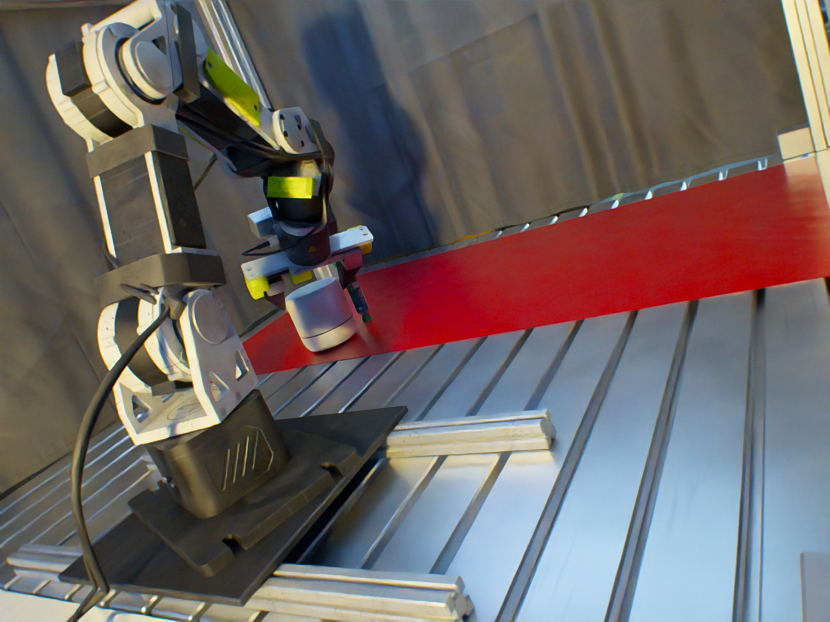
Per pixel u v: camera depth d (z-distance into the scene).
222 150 0.650
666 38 0.917
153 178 0.460
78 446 0.354
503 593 0.319
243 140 0.607
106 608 0.460
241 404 0.459
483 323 0.709
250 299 1.220
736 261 0.599
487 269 0.920
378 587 0.333
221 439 0.443
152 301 0.428
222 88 0.571
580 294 0.677
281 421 0.588
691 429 0.386
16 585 0.537
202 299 0.450
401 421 0.554
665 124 0.965
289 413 0.679
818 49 0.796
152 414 0.474
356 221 1.305
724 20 0.884
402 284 1.036
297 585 0.355
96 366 0.935
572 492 0.373
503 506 0.386
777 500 0.306
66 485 0.736
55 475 0.794
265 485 0.454
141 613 0.432
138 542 0.466
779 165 0.847
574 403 0.469
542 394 0.522
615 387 0.468
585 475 0.384
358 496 0.473
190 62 0.519
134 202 0.466
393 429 0.500
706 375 0.436
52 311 0.892
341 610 0.340
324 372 0.775
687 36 0.914
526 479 0.403
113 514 0.603
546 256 0.866
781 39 0.854
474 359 0.623
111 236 0.473
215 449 0.440
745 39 0.874
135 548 0.459
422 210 1.230
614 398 0.454
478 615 0.311
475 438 0.454
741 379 0.415
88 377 0.917
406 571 0.364
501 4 1.001
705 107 0.944
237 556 0.396
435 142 1.165
